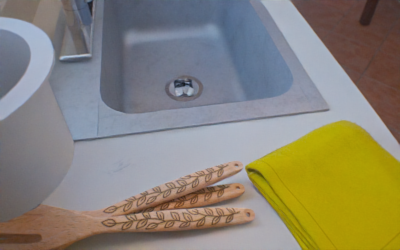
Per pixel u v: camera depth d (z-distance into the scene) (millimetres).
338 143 450
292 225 381
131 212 381
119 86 797
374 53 2215
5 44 260
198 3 983
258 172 427
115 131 485
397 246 351
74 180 431
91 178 433
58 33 665
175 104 813
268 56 687
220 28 1013
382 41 2322
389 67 2109
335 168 426
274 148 473
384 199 394
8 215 243
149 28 1005
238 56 893
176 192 390
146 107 800
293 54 628
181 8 985
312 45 659
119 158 457
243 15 826
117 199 412
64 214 365
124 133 483
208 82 873
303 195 395
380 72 2070
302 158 431
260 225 391
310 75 592
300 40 671
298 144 455
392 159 441
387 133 497
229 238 380
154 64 923
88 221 364
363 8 2658
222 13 989
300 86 563
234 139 484
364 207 387
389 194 398
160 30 1012
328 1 2725
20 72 280
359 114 524
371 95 1916
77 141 477
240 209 390
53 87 551
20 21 255
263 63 718
